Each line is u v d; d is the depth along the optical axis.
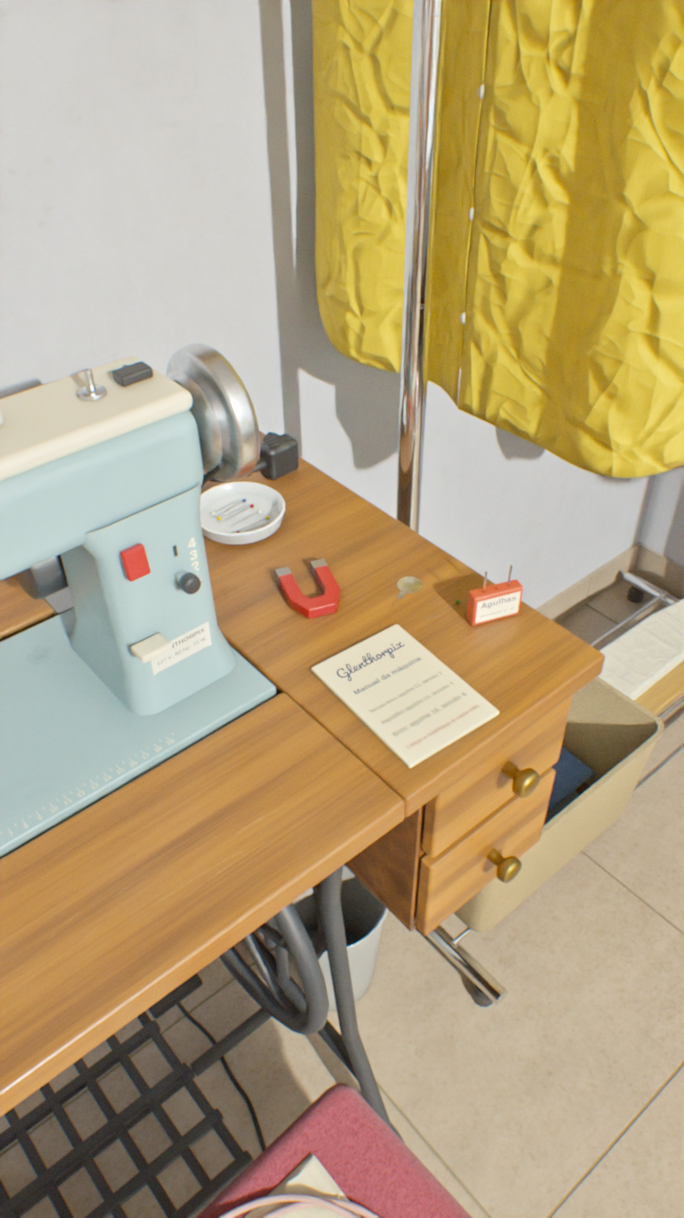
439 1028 1.263
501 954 1.344
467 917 1.288
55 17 0.729
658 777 1.587
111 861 0.581
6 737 0.655
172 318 0.937
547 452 1.544
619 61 0.625
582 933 1.368
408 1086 1.206
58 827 0.601
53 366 0.878
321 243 0.939
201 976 1.321
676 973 1.321
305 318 1.052
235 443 0.613
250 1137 1.161
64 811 0.608
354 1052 1.059
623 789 1.361
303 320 1.051
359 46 0.785
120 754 0.643
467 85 0.739
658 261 0.663
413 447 0.864
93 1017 0.506
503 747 0.714
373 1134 0.757
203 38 0.814
